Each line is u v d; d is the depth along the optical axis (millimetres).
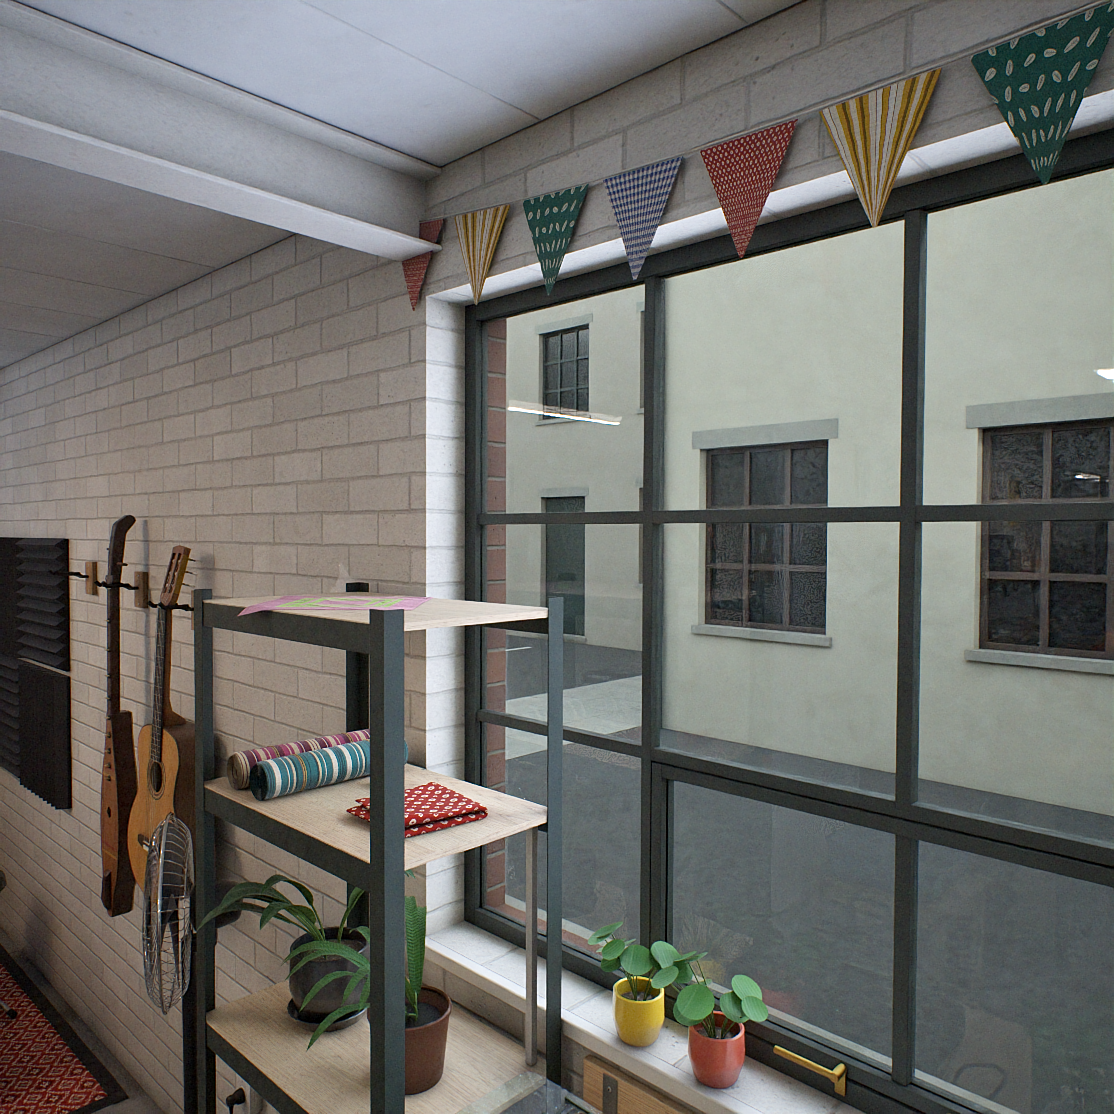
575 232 1452
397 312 1800
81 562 3152
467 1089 1408
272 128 1493
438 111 1468
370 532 1882
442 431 1770
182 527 2548
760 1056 1350
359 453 1906
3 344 3307
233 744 2348
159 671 2379
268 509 2191
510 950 1712
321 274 1999
